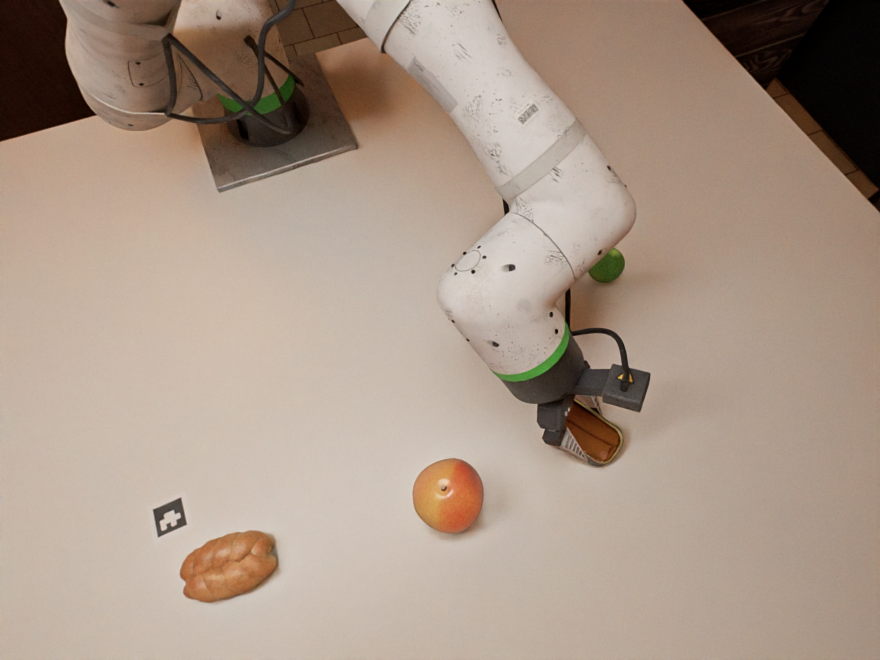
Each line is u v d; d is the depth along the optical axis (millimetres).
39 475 719
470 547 674
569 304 640
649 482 704
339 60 1037
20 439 739
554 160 477
